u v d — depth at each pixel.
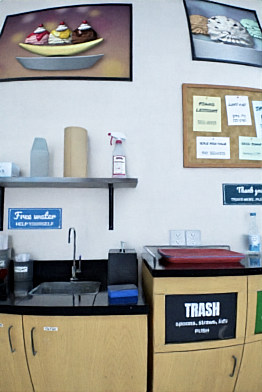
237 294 1.007
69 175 1.354
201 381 0.965
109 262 1.253
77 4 1.636
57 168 1.525
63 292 1.297
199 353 0.977
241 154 1.576
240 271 0.999
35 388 0.909
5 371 0.909
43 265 1.448
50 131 1.543
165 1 1.671
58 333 0.941
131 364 0.943
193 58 1.612
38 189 1.509
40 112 1.551
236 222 1.549
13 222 1.482
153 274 0.982
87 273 1.455
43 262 1.449
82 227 1.501
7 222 1.483
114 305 0.943
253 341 0.997
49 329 0.939
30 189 1.507
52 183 1.354
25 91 1.558
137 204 1.529
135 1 1.658
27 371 0.917
